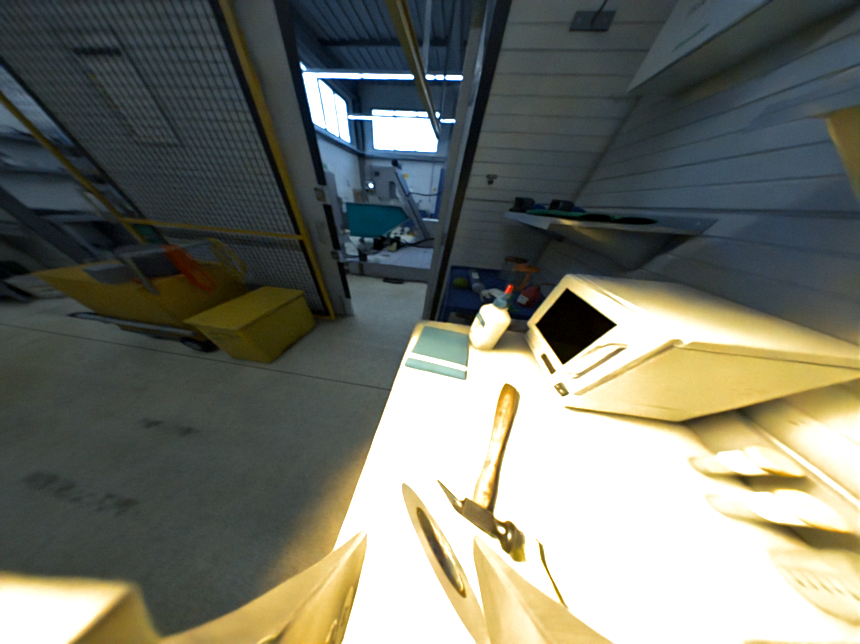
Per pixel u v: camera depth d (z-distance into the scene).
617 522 0.247
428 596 0.058
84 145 1.136
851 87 0.183
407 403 0.372
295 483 0.814
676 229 0.441
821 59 0.333
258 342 1.217
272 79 0.852
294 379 1.263
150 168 1.171
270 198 1.188
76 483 0.770
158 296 1.061
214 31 0.704
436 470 0.283
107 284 0.995
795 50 0.364
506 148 0.862
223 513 0.726
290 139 0.997
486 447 0.314
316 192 1.122
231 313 1.176
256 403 1.105
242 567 0.626
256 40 0.781
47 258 2.003
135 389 1.130
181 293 1.152
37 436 0.898
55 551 0.628
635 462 0.309
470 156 0.895
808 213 0.315
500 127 0.817
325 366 1.375
